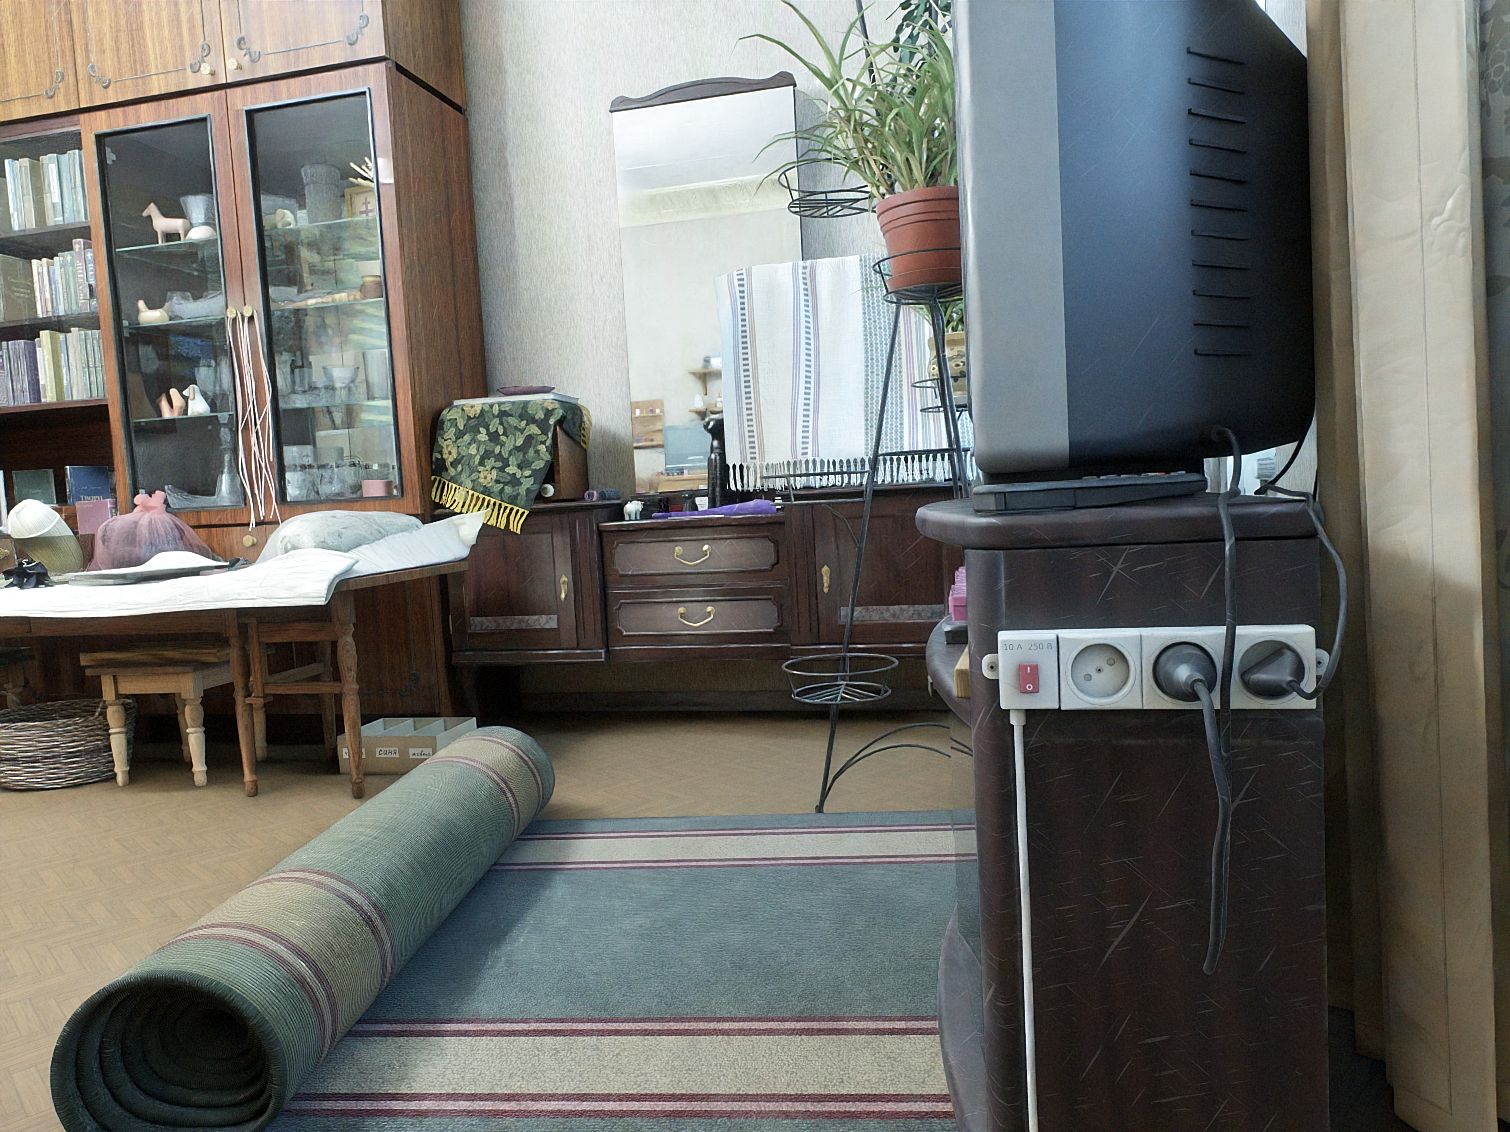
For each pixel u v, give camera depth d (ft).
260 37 8.787
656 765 7.912
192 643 8.596
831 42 9.076
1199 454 2.858
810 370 8.257
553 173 9.772
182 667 7.871
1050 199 2.649
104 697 8.122
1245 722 2.307
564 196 9.766
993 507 2.405
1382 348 2.460
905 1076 3.533
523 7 9.704
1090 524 2.333
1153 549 2.325
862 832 6.034
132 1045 3.468
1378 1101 3.304
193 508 9.287
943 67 5.526
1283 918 2.326
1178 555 2.314
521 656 8.878
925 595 8.069
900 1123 3.275
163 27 8.998
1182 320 2.715
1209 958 1.992
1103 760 2.389
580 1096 3.521
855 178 9.126
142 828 7.013
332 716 8.555
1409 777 2.477
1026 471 2.868
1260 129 2.835
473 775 5.645
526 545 8.823
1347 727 2.795
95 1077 3.397
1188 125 2.697
